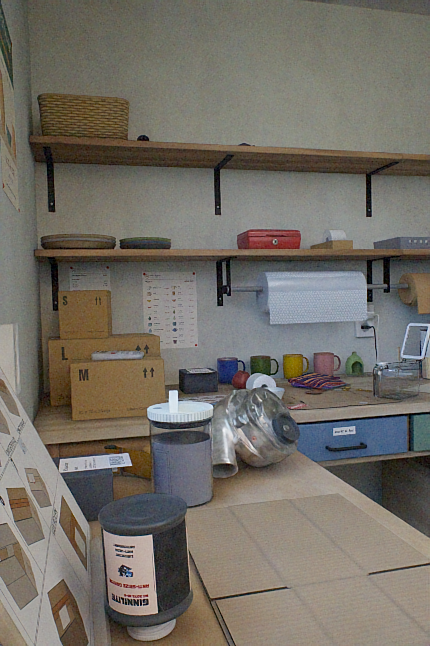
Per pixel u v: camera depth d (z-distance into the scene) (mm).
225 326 2160
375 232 2304
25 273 1469
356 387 1925
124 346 1773
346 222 2269
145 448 1053
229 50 2113
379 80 2277
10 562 411
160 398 1534
